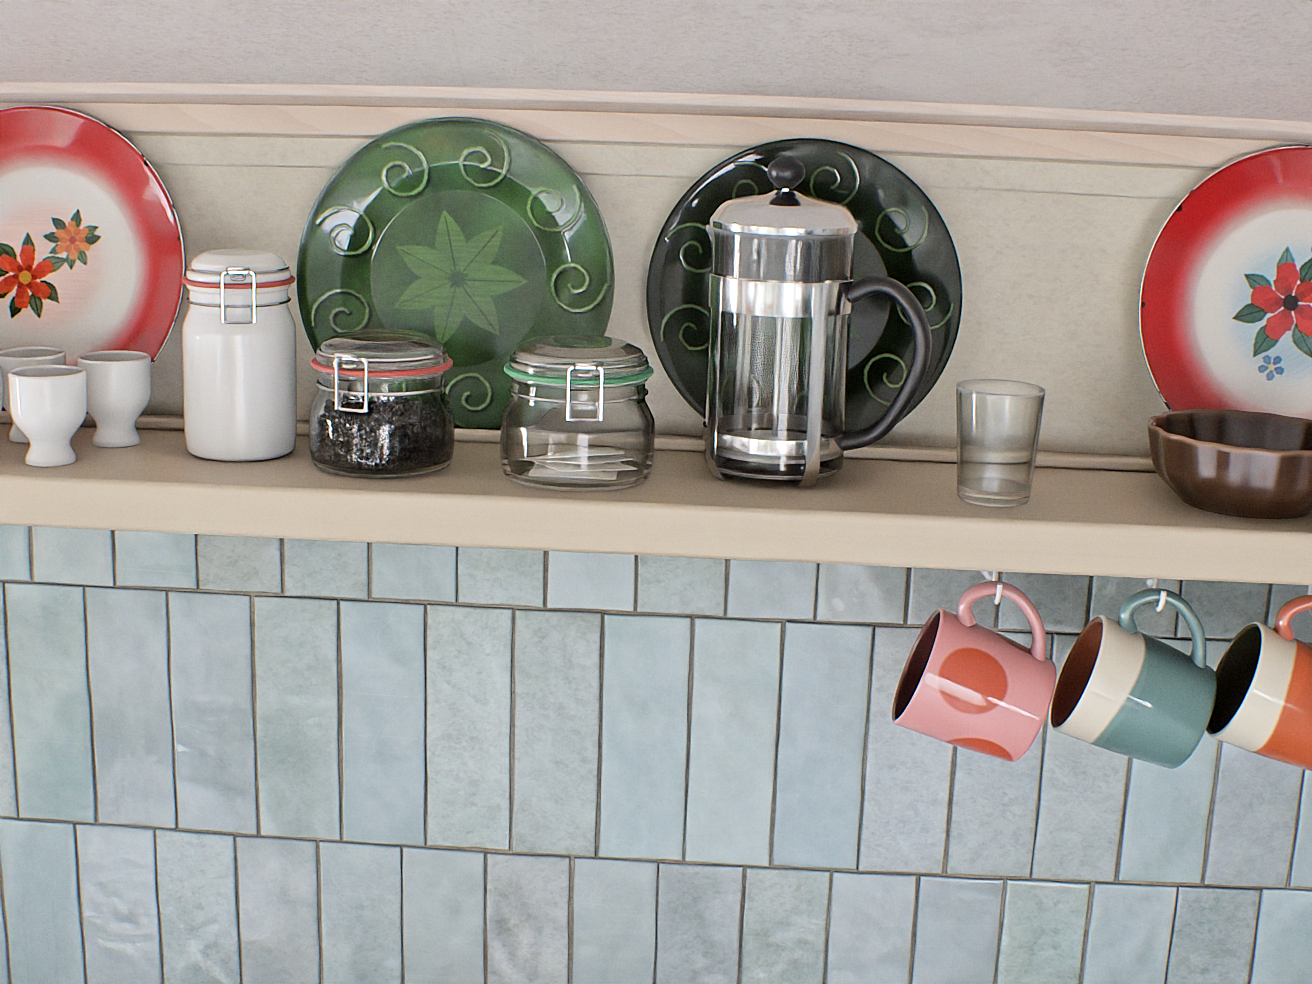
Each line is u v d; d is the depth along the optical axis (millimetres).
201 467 1295
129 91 1373
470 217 1400
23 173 1424
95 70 1335
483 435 1391
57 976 1590
